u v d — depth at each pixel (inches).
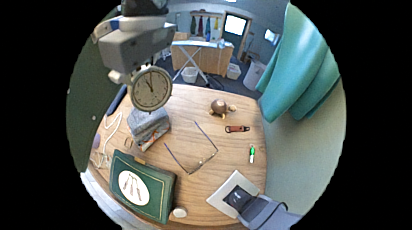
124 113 11.81
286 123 8.35
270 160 9.67
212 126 12.83
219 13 54.62
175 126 12.13
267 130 12.52
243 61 122.84
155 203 4.04
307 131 4.57
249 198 4.84
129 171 5.14
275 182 6.66
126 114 11.79
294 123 6.86
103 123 9.46
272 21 38.87
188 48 58.09
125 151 8.53
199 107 14.39
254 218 2.18
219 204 6.55
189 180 8.47
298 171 4.03
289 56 4.56
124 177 4.52
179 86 16.68
